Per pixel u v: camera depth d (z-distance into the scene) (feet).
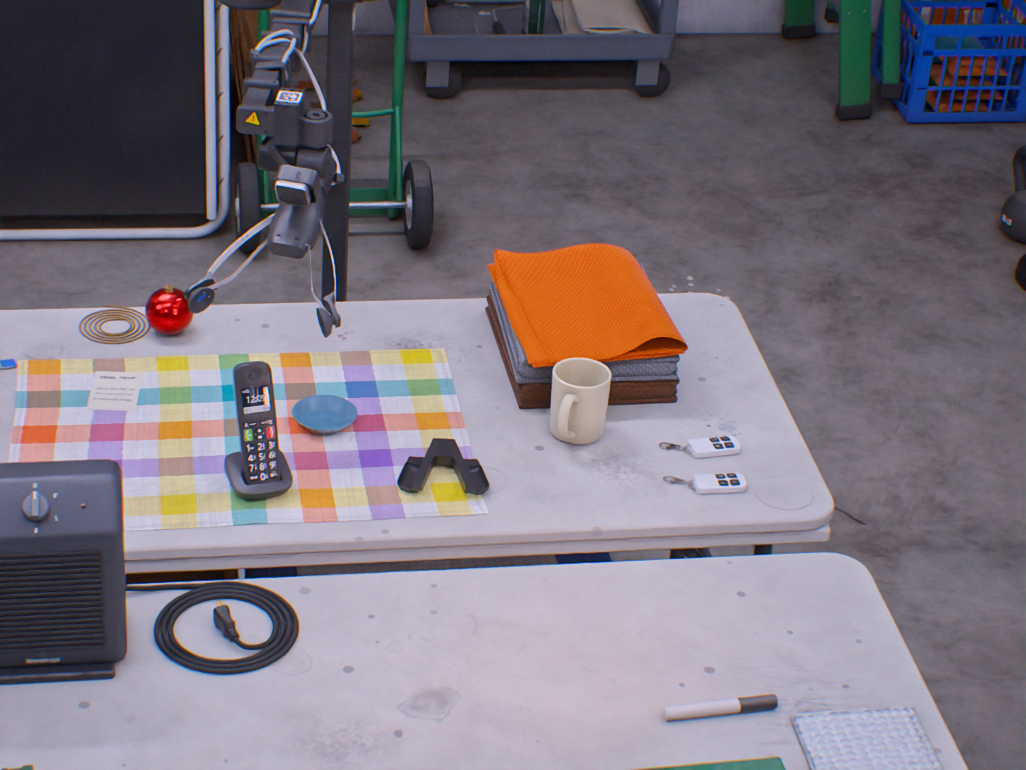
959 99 19.085
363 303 10.993
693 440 10.063
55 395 10.085
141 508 9.388
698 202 17.568
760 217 17.417
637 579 9.196
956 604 13.264
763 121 18.952
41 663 8.399
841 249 17.047
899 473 14.436
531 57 18.658
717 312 11.148
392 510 9.495
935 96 19.297
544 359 10.116
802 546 13.668
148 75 15.866
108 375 10.257
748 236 17.129
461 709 8.421
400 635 8.778
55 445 9.742
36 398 10.055
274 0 10.839
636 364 10.229
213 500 9.472
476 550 9.461
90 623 8.325
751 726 8.447
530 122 18.629
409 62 19.520
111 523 8.157
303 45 10.369
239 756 8.115
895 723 8.477
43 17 15.586
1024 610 13.257
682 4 20.334
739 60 20.037
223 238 16.549
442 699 8.463
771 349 15.685
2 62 15.673
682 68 19.800
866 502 14.125
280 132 9.603
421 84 19.140
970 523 14.001
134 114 16.599
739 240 17.063
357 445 9.904
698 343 10.874
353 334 10.731
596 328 10.363
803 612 9.078
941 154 18.622
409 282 16.165
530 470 9.831
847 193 17.878
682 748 8.313
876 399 15.202
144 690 8.394
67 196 16.131
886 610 9.128
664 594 9.120
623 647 8.806
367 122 18.370
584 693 8.548
